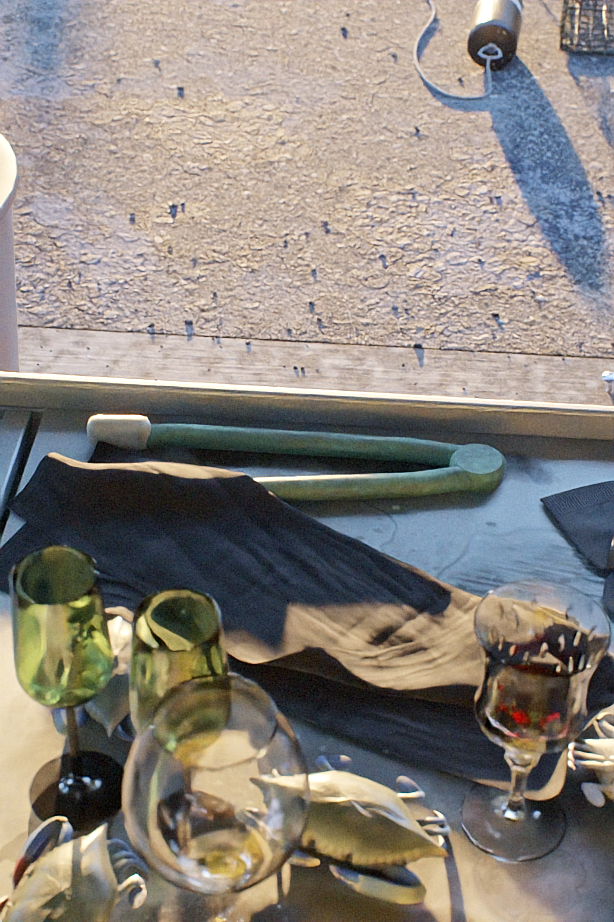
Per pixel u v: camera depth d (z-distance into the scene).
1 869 1.118
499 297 3.252
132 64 4.060
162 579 1.342
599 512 1.418
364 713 1.231
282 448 1.470
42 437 1.496
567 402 2.978
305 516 1.396
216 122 3.823
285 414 1.511
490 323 3.178
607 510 1.420
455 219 3.490
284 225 3.458
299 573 1.350
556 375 3.044
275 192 3.568
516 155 3.721
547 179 3.635
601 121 3.860
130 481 1.401
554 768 1.182
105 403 1.519
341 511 1.421
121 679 1.218
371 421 1.509
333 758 1.181
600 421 1.490
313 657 1.245
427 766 1.197
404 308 3.212
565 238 3.435
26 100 3.895
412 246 3.399
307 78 4.015
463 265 3.344
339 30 4.241
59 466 1.413
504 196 3.571
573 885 1.116
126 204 3.516
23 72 4.014
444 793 1.176
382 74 4.040
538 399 2.984
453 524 1.410
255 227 3.449
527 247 3.404
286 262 3.341
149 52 4.116
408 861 1.107
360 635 1.294
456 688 1.236
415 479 1.424
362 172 3.646
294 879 1.115
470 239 3.426
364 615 1.312
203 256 3.354
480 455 1.450
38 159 3.667
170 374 3.026
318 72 4.043
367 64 4.084
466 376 3.037
